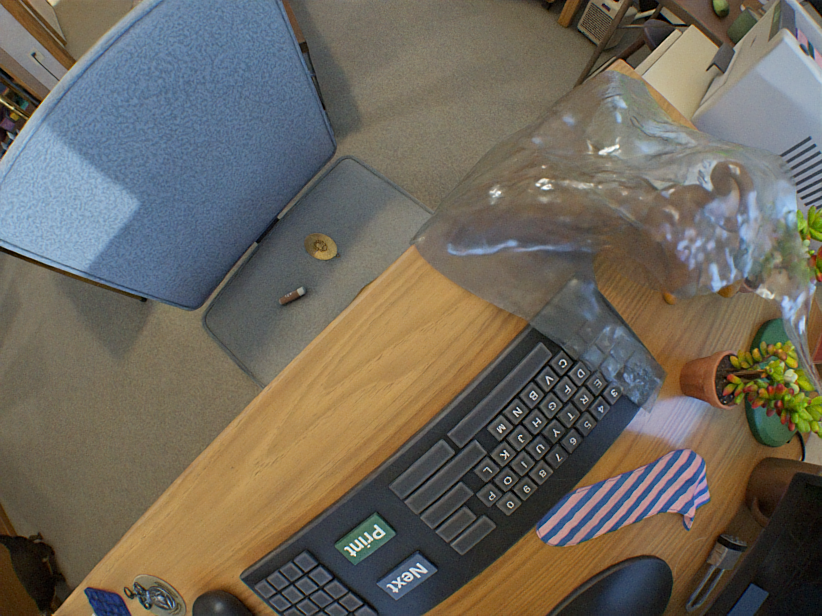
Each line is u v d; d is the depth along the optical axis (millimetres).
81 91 195
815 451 240
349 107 1181
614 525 251
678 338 285
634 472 261
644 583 228
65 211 247
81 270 311
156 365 1010
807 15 190
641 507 253
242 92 356
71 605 215
